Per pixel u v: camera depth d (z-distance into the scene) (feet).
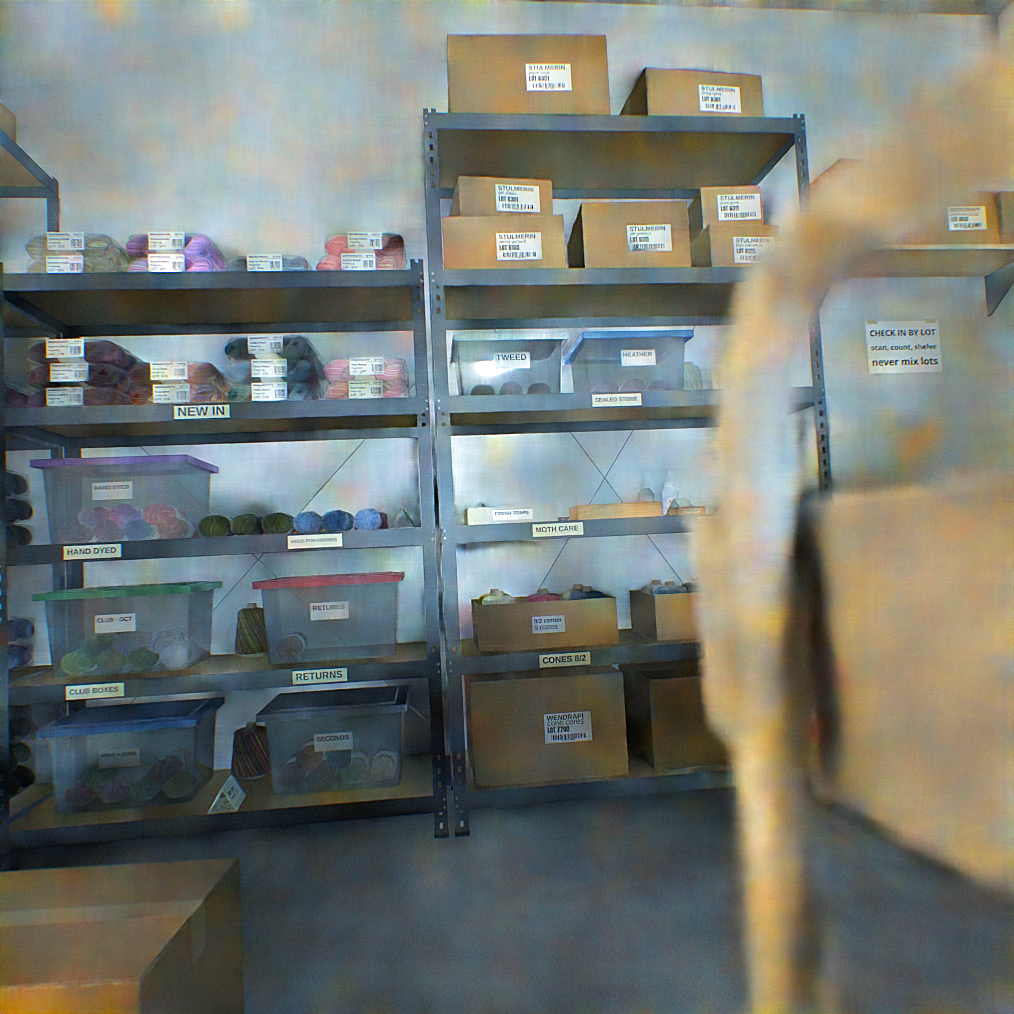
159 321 8.184
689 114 7.704
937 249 8.472
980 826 0.422
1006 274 9.114
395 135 8.780
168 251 7.064
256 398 7.004
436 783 6.872
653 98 7.644
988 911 5.065
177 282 6.906
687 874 5.851
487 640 7.279
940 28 9.636
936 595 0.441
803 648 0.538
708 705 0.754
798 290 0.480
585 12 9.128
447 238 7.491
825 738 0.557
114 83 8.468
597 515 7.280
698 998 4.267
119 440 8.161
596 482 8.783
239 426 7.947
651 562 8.795
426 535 7.001
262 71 8.658
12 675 7.270
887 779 0.494
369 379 7.271
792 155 9.306
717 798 7.521
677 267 7.438
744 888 0.552
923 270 9.140
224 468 8.339
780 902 0.521
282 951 5.005
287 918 5.460
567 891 5.665
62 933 3.396
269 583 7.040
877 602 0.492
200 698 8.162
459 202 7.533
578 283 7.317
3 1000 2.981
